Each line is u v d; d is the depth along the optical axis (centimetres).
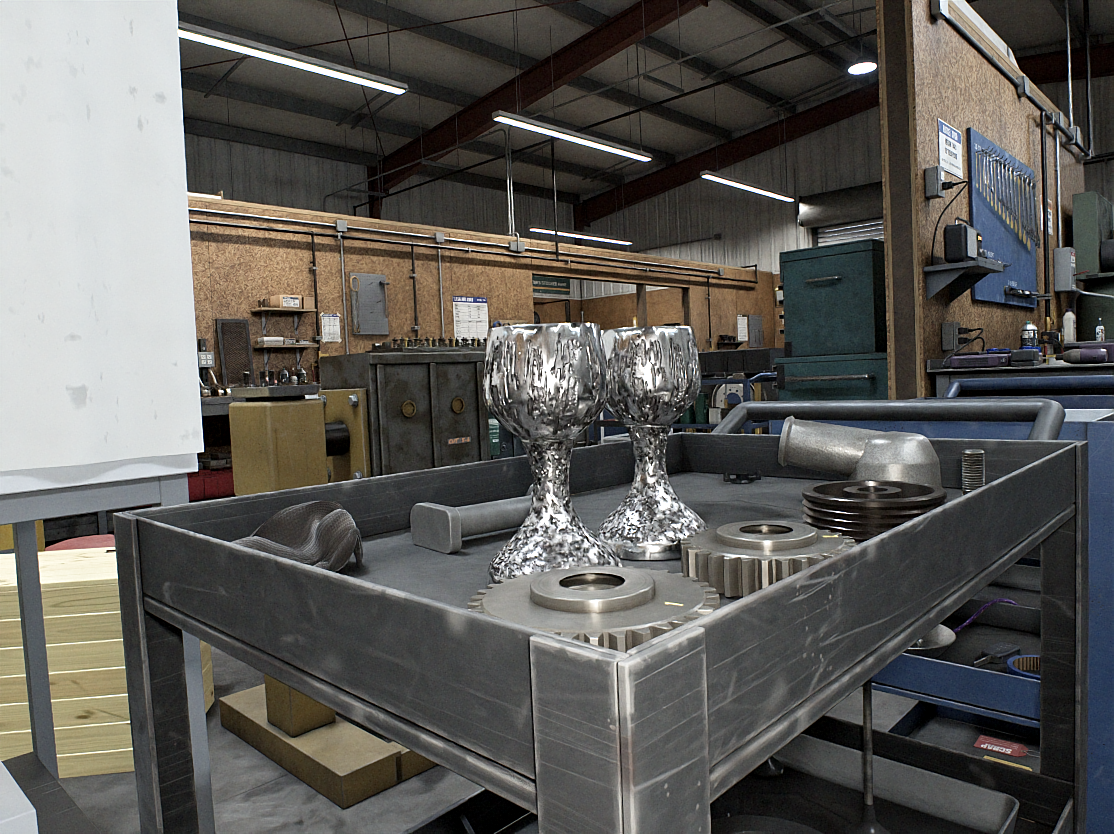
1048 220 452.7
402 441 205.6
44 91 81.3
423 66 934.9
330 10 792.6
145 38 89.1
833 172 1178.8
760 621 27.1
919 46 296.5
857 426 107.7
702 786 23.8
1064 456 63.3
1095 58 927.6
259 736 197.9
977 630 126.7
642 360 53.0
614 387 53.8
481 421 224.2
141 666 50.2
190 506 55.2
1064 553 70.5
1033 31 929.2
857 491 56.1
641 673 21.5
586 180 1437.8
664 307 1412.6
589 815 22.5
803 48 977.6
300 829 162.9
